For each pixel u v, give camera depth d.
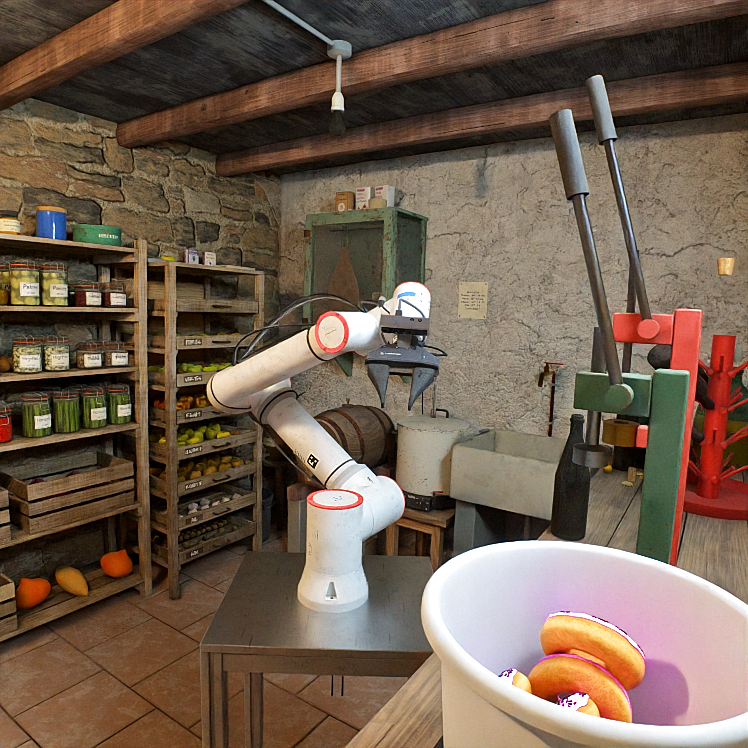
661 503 0.668
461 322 2.894
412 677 0.780
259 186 3.375
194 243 3.021
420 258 2.989
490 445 2.729
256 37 1.707
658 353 1.428
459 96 2.139
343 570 1.079
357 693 1.933
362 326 1.060
